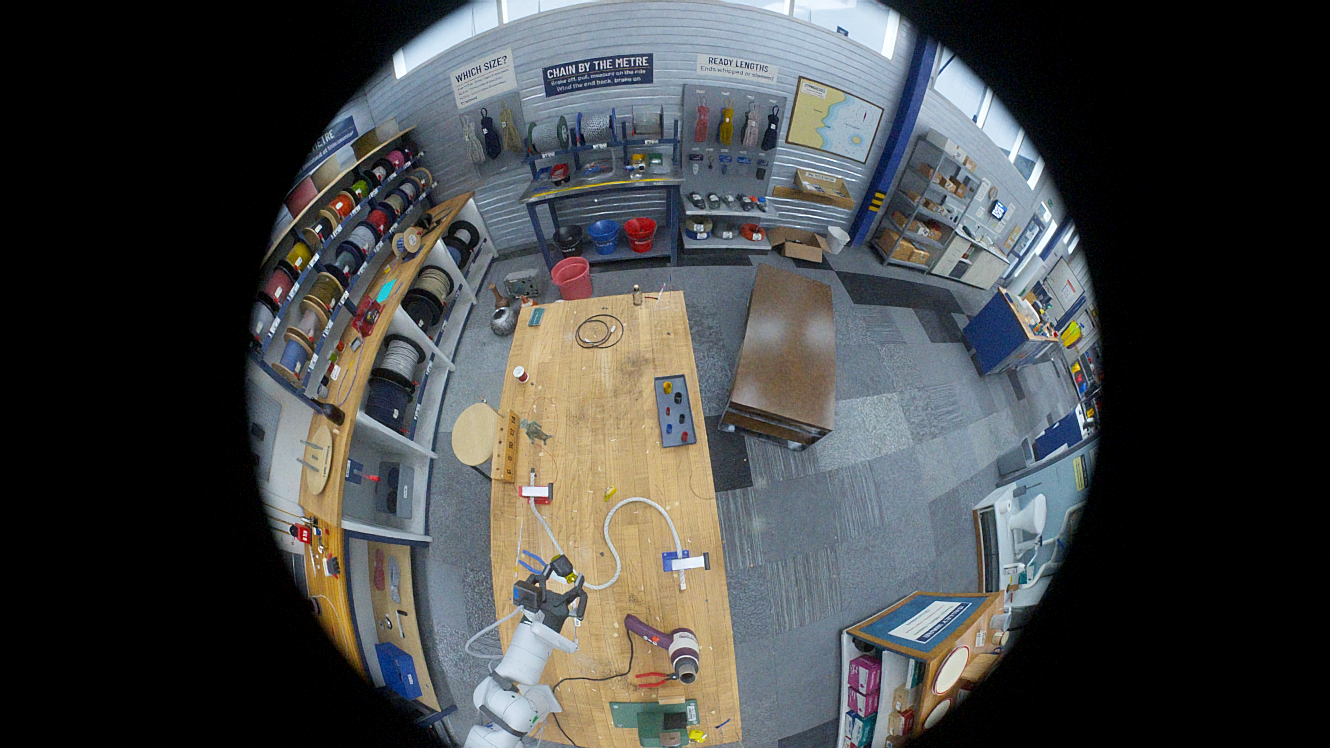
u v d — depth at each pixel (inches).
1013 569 29.82
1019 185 50.91
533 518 30.70
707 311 92.25
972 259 101.20
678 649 19.66
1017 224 76.58
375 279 55.04
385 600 34.82
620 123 70.53
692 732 16.52
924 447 70.10
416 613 40.84
